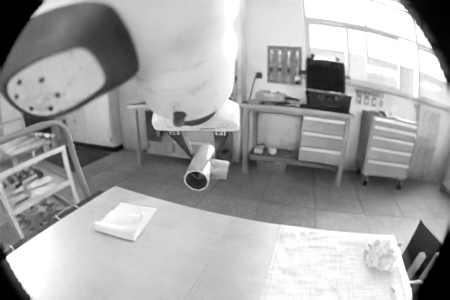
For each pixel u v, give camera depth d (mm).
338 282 364
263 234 562
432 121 1684
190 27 92
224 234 567
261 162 2529
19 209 773
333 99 1843
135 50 97
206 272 434
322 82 2214
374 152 1886
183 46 105
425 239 386
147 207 681
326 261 436
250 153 2605
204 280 411
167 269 436
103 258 438
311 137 2066
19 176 1133
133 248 492
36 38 55
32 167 1341
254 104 2130
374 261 377
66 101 97
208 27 98
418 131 1836
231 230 584
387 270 344
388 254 393
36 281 292
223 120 237
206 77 137
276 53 2370
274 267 441
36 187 1068
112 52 84
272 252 492
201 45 112
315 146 2079
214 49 123
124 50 90
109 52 83
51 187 1072
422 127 1792
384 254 385
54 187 1048
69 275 354
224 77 152
